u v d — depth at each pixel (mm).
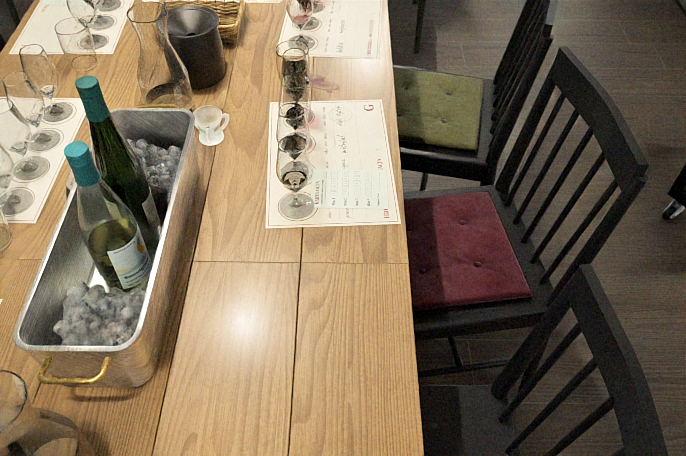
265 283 1048
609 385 872
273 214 1150
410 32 2942
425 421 1207
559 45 2877
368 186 1199
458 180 2289
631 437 803
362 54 1493
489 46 2868
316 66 1460
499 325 1408
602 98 1196
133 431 877
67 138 1286
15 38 1529
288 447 865
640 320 1895
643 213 2186
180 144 1193
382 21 1592
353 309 1014
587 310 917
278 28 1567
